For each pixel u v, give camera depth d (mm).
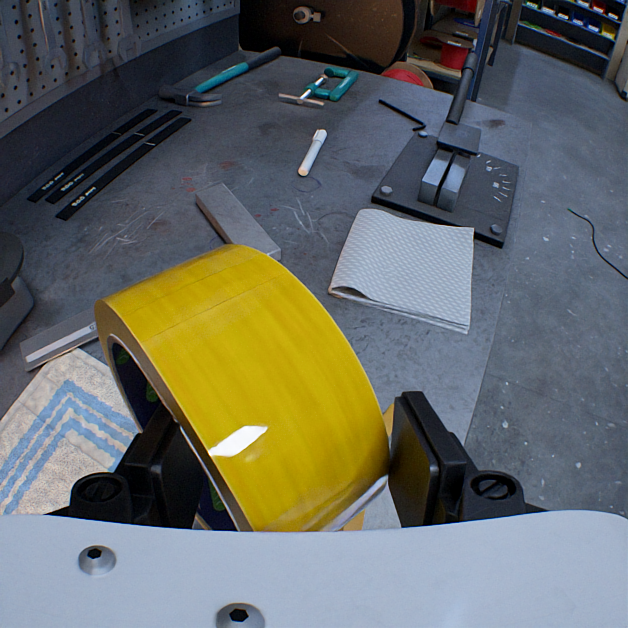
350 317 466
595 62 4095
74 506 70
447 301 483
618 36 3735
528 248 1889
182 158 638
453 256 529
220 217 524
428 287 494
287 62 921
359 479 119
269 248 495
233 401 100
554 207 2127
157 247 513
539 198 2162
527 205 2105
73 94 604
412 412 112
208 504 162
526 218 2032
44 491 317
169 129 691
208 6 795
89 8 480
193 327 107
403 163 640
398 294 484
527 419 1356
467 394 417
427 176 563
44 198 570
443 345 452
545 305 1678
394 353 442
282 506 102
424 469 93
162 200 570
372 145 689
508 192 620
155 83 779
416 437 101
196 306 111
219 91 801
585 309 1684
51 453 340
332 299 480
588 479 1221
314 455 108
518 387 1432
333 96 779
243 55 947
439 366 436
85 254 500
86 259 495
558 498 1184
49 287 464
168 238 524
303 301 119
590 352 1544
